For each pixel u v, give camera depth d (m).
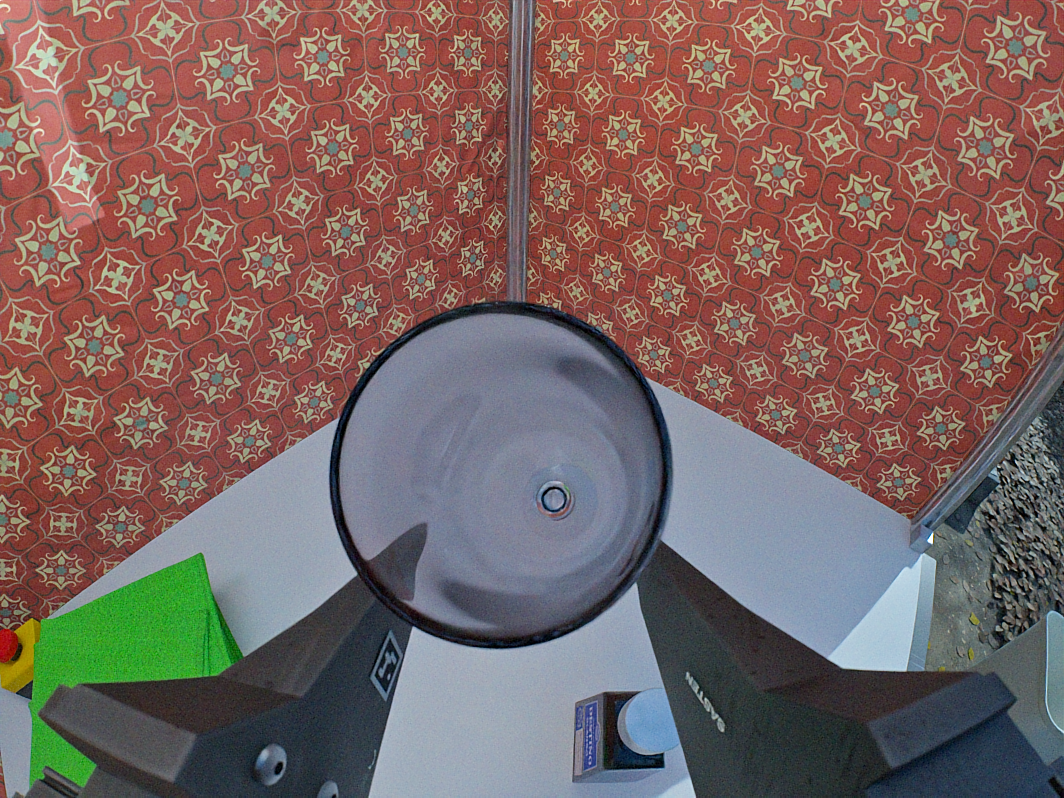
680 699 0.073
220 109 0.302
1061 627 0.564
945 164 0.284
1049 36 0.139
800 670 0.051
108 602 0.274
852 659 0.353
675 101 0.456
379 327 0.621
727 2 0.338
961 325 0.347
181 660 0.257
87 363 0.300
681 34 0.396
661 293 0.631
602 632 0.403
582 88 0.524
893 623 0.377
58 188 0.212
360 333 0.598
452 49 0.463
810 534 0.488
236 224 0.382
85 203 0.240
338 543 0.468
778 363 0.554
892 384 0.444
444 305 0.709
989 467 0.355
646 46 0.432
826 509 0.518
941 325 0.367
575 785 0.286
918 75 0.254
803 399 0.550
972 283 0.319
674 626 0.078
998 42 0.177
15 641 0.221
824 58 0.312
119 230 0.280
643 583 0.095
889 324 0.416
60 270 0.244
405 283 0.621
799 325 0.505
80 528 0.335
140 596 0.292
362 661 0.066
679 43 0.405
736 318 0.567
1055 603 0.991
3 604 0.249
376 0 0.350
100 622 0.252
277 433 0.551
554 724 0.330
